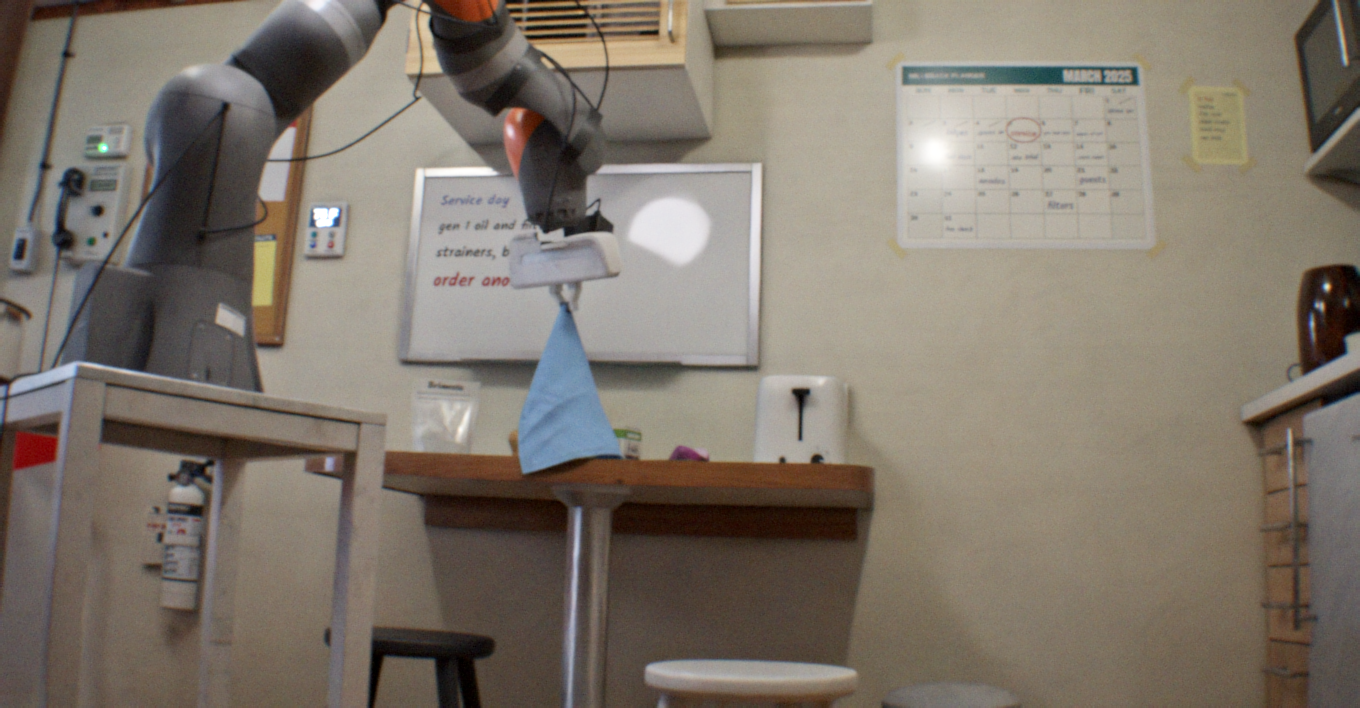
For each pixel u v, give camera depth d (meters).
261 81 1.576
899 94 2.581
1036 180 2.479
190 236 1.404
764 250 2.531
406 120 2.754
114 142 2.838
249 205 1.459
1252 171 2.408
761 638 2.306
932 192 2.508
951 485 2.333
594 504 1.972
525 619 2.388
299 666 2.429
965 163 2.514
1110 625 2.203
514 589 2.409
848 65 2.620
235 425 1.259
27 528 2.619
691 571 2.365
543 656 2.361
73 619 1.091
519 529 2.412
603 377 2.508
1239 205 2.393
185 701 2.443
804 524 2.322
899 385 2.406
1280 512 2.109
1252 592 2.171
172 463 2.607
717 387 2.464
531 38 2.468
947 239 2.474
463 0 1.702
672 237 2.558
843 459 2.083
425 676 2.384
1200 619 2.175
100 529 2.589
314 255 2.680
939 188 2.508
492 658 2.375
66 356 1.376
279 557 2.505
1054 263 2.425
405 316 2.598
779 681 1.459
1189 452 2.271
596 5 2.453
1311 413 1.877
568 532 1.987
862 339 2.445
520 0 2.498
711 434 2.439
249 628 2.469
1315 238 2.345
